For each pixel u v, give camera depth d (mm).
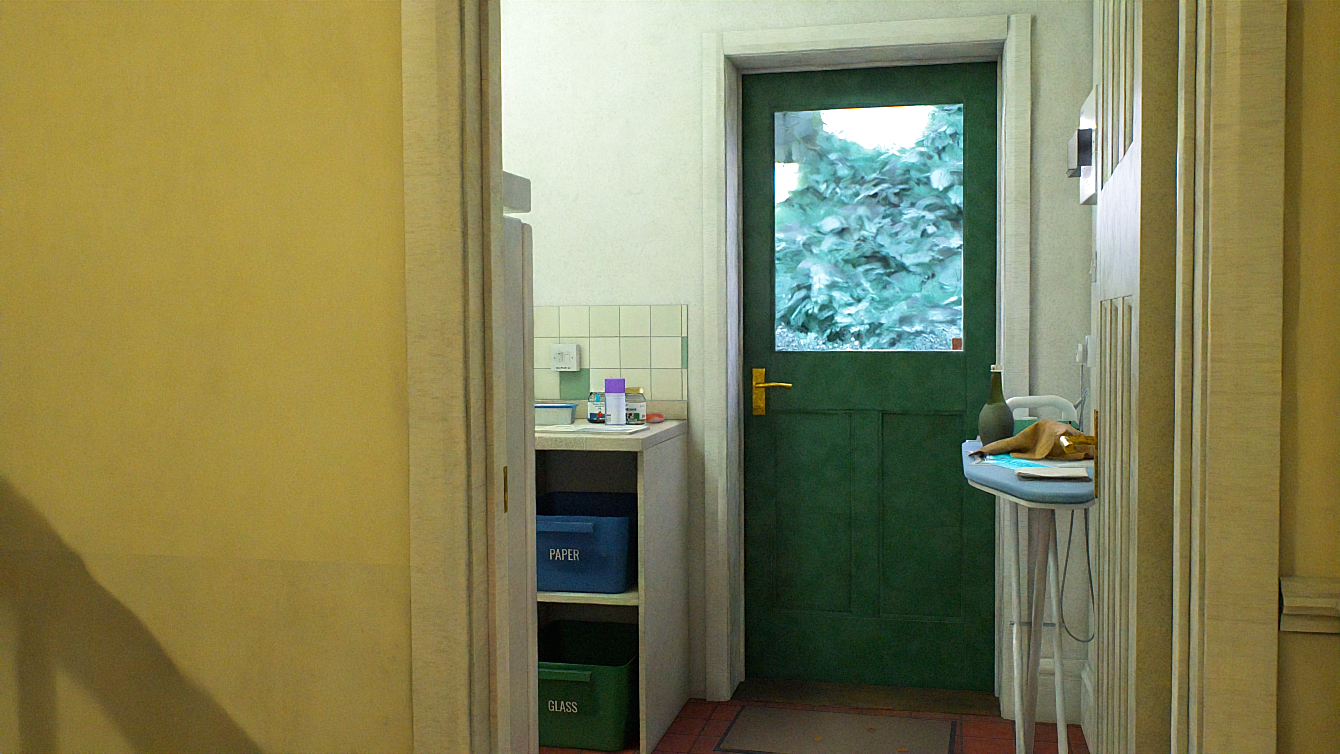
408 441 1483
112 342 1592
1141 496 1446
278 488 1548
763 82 4062
